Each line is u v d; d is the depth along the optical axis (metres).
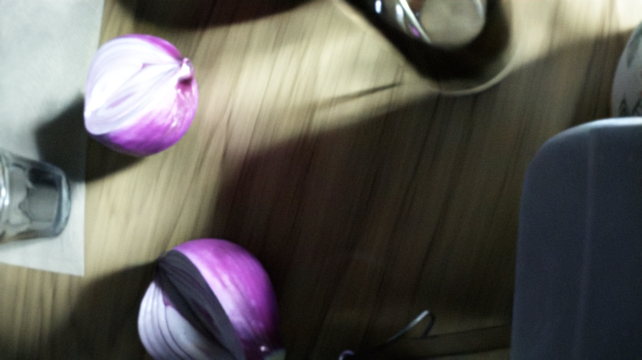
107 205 0.327
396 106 0.241
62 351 0.339
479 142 0.220
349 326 0.237
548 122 0.207
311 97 0.263
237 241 0.273
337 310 0.241
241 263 0.221
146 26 0.331
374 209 0.239
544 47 0.211
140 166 0.315
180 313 0.230
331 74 0.259
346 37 0.258
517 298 0.052
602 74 0.197
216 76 0.294
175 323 0.226
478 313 0.211
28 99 0.398
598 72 0.198
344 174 0.249
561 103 0.205
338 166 0.251
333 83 0.258
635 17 0.191
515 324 0.053
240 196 0.275
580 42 0.203
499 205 0.213
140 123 0.247
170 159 0.303
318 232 0.251
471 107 0.224
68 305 0.339
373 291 0.234
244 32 0.289
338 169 0.250
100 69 0.266
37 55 0.401
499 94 0.218
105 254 0.323
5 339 0.385
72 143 0.355
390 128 0.241
